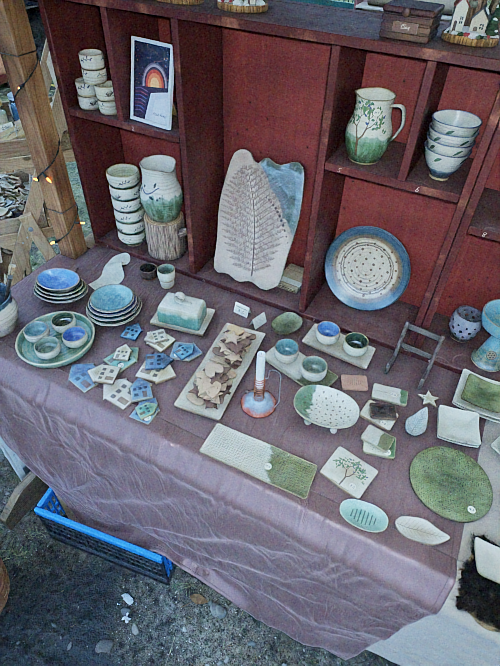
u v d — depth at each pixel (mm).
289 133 1344
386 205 1351
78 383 1263
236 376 1296
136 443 1169
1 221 1645
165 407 1225
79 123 1458
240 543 1232
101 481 1411
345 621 1164
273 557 1187
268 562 1223
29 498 1842
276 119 1336
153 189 1466
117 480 1349
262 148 1412
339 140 1176
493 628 899
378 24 1017
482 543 953
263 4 1063
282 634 1591
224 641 1571
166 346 1367
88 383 1264
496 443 1156
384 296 1436
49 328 1404
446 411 1216
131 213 1586
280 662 1535
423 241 1366
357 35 948
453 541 1001
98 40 1415
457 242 1101
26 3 7053
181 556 1554
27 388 1277
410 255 1412
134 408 1218
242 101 1350
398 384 1300
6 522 1767
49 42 1285
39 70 1290
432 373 1331
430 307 1242
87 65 1293
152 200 1482
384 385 1287
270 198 1440
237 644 1567
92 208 1635
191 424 1191
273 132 1364
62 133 1510
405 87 1144
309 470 1103
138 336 1400
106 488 1427
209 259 1646
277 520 1050
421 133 1038
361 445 1161
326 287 1561
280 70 1248
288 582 1246
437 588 940
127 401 1226
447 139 995
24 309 1473
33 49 1254
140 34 1283
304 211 1479
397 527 1005
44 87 1322
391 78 1146
